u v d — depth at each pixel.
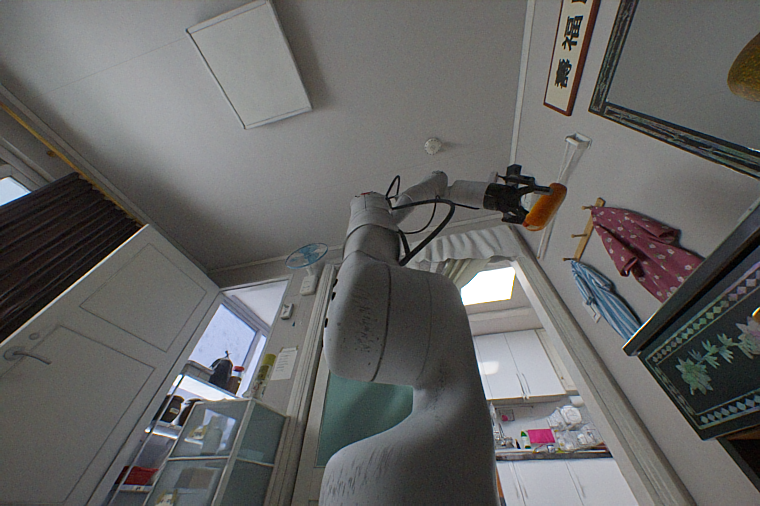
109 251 1.836
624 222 0.874
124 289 1.644
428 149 1.729
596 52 0.921
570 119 1.128
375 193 0.560
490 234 1.899
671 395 0.390
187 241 2.392
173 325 1.923
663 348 0.389
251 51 1.347
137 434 1.626
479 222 2.172
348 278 0.171
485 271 2.597
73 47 1.380
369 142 1.736
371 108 1.588
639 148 0.819
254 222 2.230
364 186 1.976
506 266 2.562
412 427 0.117
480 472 0.106
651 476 0.902
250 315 3.265
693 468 0.830
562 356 1.338
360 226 0.316
